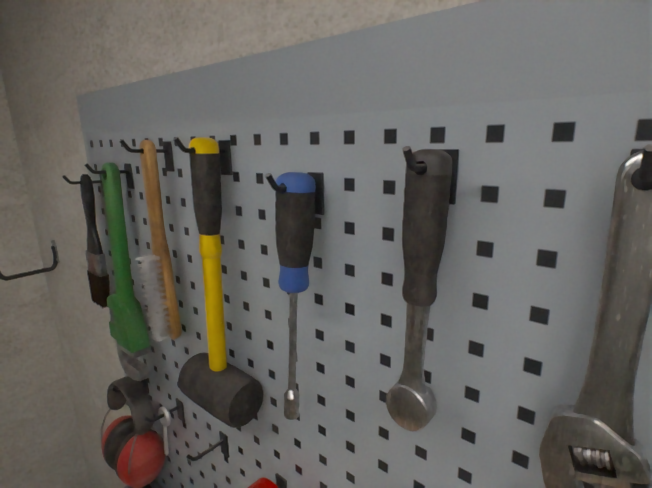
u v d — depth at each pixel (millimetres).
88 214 631
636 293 190
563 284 240
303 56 331
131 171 576
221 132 423
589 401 212
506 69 235
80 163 748
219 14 413
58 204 883
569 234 232
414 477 350
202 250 421
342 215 340
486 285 271
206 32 432
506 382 276
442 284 292
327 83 321
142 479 675
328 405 404
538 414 266
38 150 893
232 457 563
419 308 264
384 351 341
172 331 531
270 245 410
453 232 278
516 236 251
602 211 219
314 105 334
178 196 508
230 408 420
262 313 444
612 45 202
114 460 708
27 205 1033
